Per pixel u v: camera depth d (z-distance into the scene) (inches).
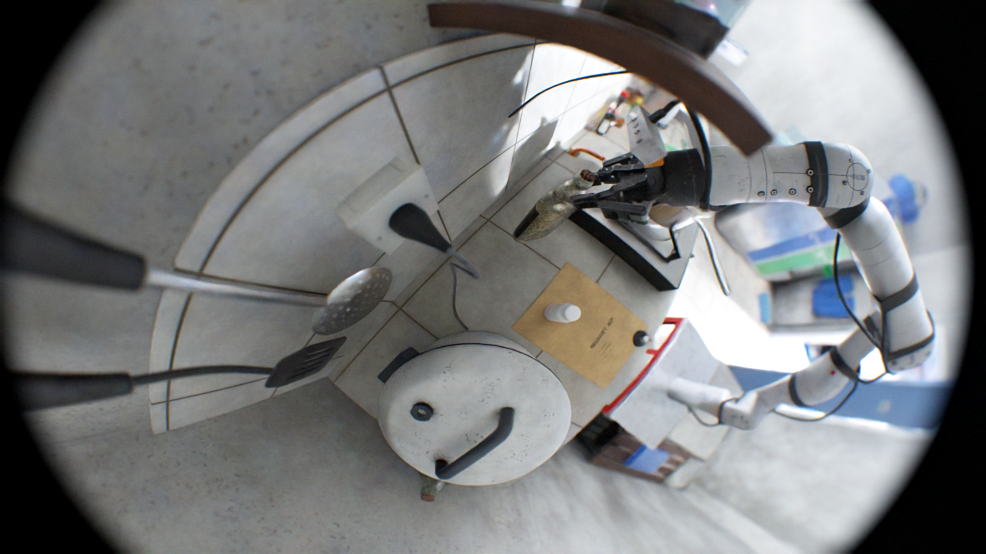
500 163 13.81
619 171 8.46
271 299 3.37
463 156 9.79
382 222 6.88
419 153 7.29
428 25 2.80
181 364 2.26
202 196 2.11
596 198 8.96
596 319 16.84
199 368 1.99
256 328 5.51
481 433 6.99
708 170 4.05
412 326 16.80
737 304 48.21
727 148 3.90
